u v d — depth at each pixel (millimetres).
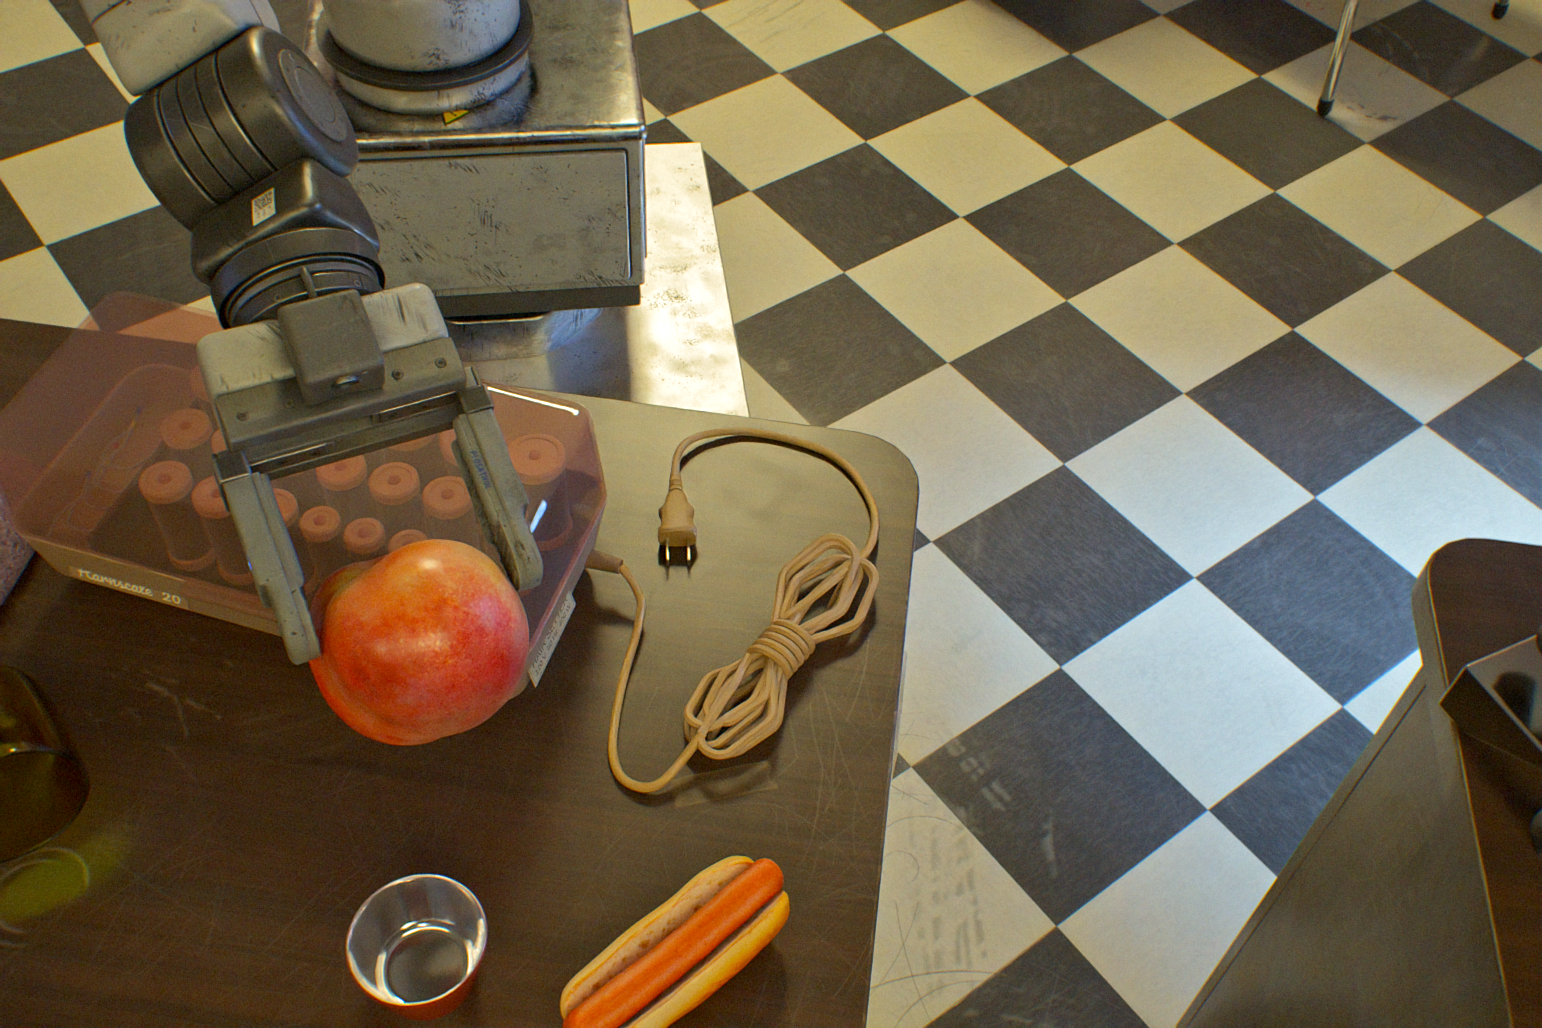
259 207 607
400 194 1124
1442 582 918
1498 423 2074
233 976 722
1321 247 2310
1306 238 2323
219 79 612
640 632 856
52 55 2492
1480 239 2341
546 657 820
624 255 1200
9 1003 709
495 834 778
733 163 2382
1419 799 968
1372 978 1005
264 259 589
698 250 1384
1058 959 1533
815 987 732
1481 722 828
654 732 823
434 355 599
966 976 1516
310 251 593
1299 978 1149
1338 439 2040
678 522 900
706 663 854
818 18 2671
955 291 2204
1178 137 2483
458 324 1242
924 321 2158
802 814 794
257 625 829
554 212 1157
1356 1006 1026
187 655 842
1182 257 2279
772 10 2682
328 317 571
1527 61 2684
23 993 712
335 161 630
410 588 558
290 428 576
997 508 1930
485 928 701
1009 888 1582
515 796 793
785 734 825
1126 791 1665
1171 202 2367
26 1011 707
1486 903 779
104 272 2148
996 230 2302
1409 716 1004
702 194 1439
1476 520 1954
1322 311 2212
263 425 572
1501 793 821
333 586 593
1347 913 1067
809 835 786
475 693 569
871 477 953
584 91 1133
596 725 824
